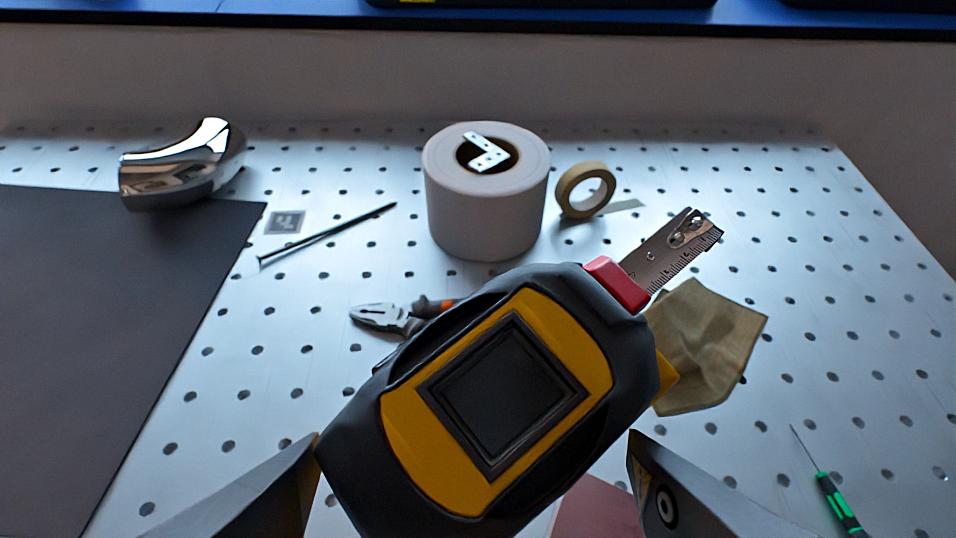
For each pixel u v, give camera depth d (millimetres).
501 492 97
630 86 872
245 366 524
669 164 791
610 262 121
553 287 111
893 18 831
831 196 754
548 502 94
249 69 817
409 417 97
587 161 648
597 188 744
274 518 95
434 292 600
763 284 630
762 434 497
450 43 802
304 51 800
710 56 839
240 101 857
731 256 661
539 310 108
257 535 90
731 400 521
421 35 791
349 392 522
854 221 718
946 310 614
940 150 1006
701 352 555
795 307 607
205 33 773
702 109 912
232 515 83
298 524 105
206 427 479
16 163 727
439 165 590
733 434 496
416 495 92
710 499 89
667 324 527
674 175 773
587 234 677
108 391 495
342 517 431
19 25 751
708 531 86
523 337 105
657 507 103
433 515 91
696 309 583
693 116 921
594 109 901
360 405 100
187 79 824
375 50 805
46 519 418
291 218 674
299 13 748
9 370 506
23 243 620
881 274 650
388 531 94
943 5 833
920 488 468
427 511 91
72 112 856
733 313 595
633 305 114
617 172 772
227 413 489
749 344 567
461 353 102
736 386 532
